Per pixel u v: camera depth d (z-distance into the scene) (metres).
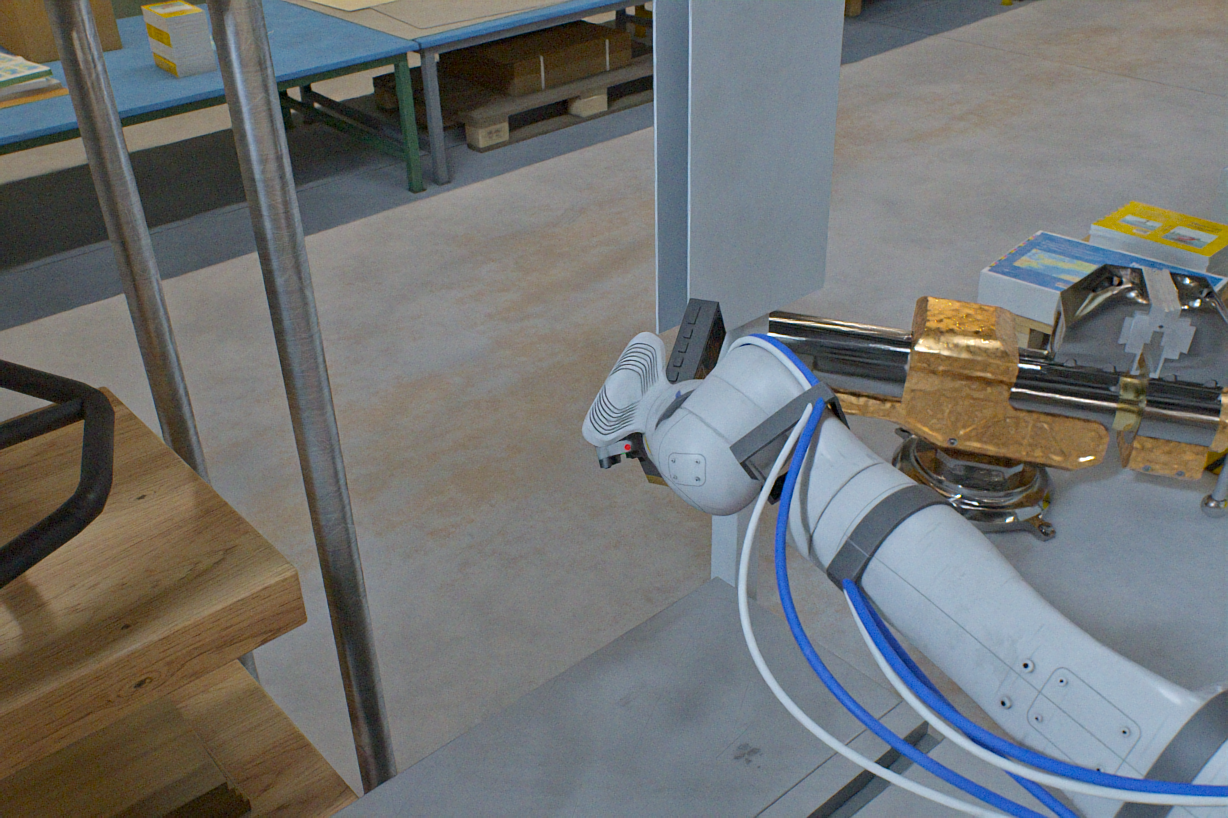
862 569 0.623
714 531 1.403
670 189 1.144
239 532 1.215
